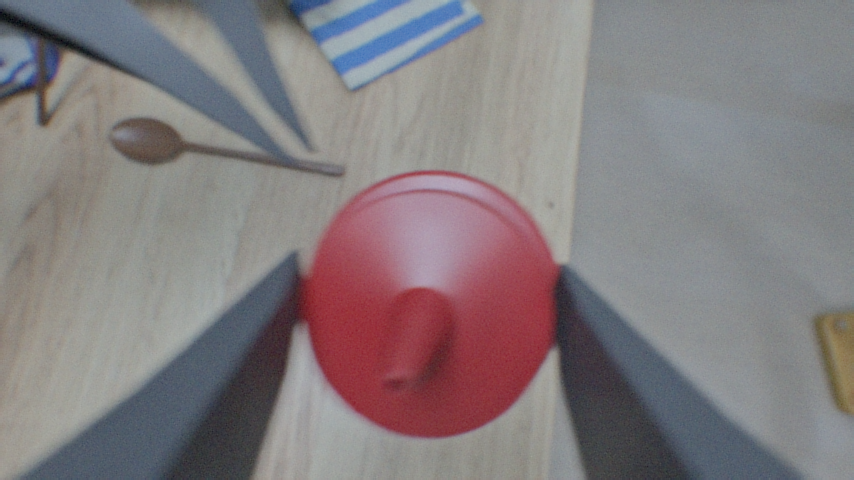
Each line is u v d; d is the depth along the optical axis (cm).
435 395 9.2
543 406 45.3
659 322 121.1
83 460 5.2
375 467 43.1
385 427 9.3
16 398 42.8
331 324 9.3
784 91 140.6
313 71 52.8
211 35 53.1
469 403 9.2
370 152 50.8
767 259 127.1
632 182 130.4
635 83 138.3
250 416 7.4
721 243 127.4
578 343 8.3
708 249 126.8
